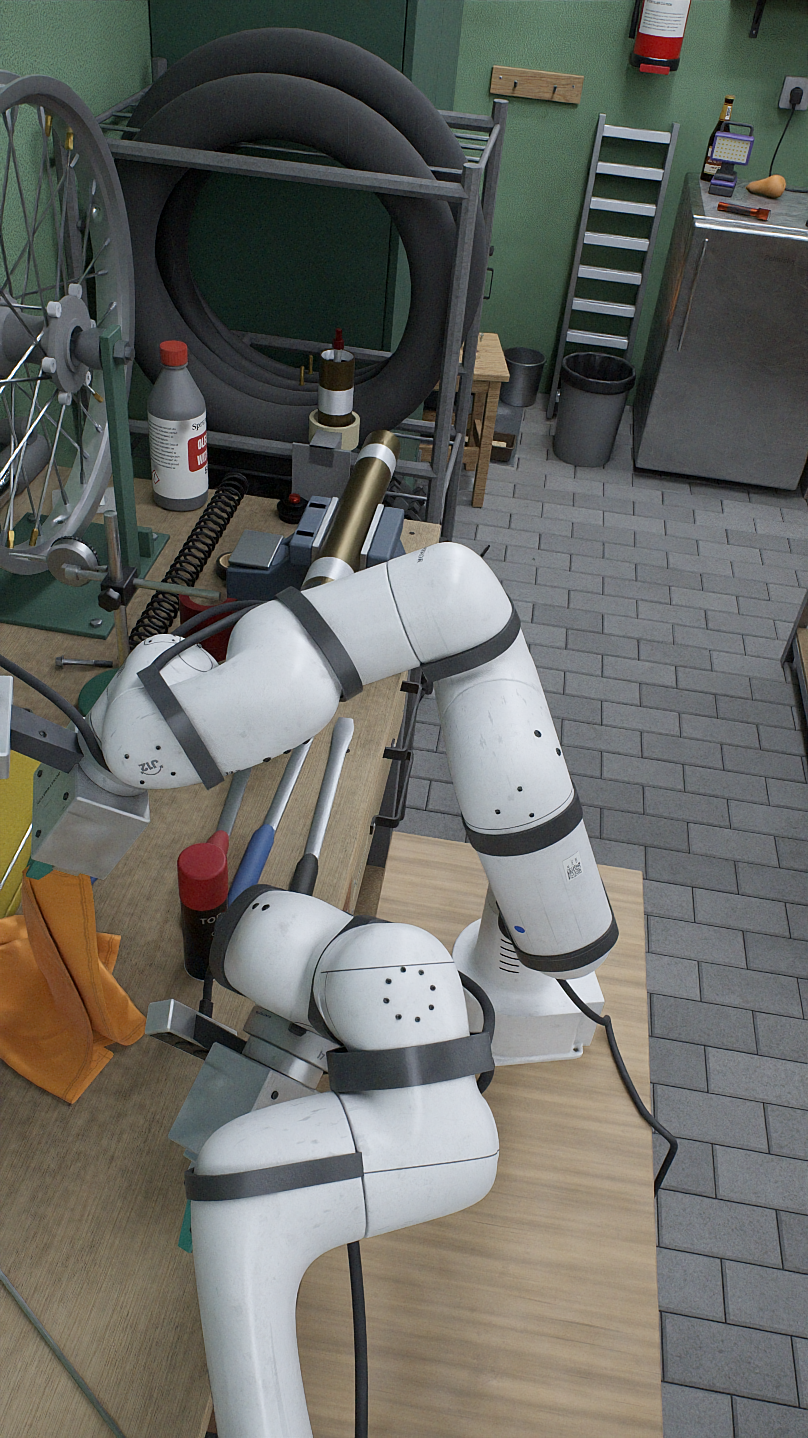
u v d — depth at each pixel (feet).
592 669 9.735
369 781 4.172
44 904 3.054
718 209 11.096
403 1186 1.947
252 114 5.381
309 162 7.000
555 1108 3.451
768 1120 6.504
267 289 7.556
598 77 11.842
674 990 7.160
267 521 5.552
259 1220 1.871
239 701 2.420
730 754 9.000
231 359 6.911
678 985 7.193
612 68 11.769
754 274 10.970
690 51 11.558
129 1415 2.520
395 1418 2.764
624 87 11.861
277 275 7.484
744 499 12.374
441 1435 2.744
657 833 8.242
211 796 4.047
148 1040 3.259
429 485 6.392
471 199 5.366
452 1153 1.976
